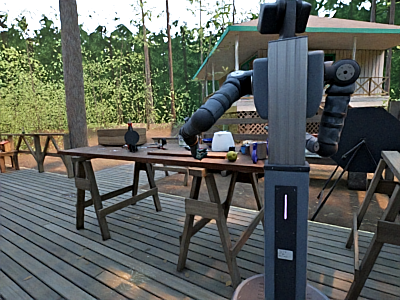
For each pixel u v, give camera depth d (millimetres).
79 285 1423
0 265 1666
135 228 2146
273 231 753
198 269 1524
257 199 1856
